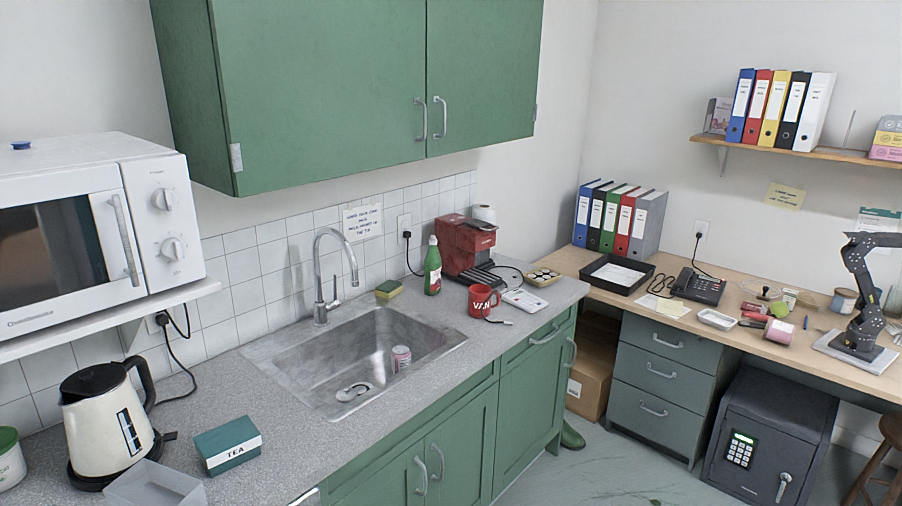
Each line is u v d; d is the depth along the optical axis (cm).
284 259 160.4
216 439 111.1
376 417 127.7
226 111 105.8
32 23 101.1
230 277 148.0
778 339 190.9
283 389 137.0
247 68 106.6
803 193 229.3
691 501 215.1
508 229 257.4
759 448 204.1
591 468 231.2
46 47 103.8
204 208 137.7
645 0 250.7
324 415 127.3
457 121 161.2
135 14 114.0
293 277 164.8
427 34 142.0
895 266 214.7
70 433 101.5
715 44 236.2
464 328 168.5
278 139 116.2
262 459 114.0
